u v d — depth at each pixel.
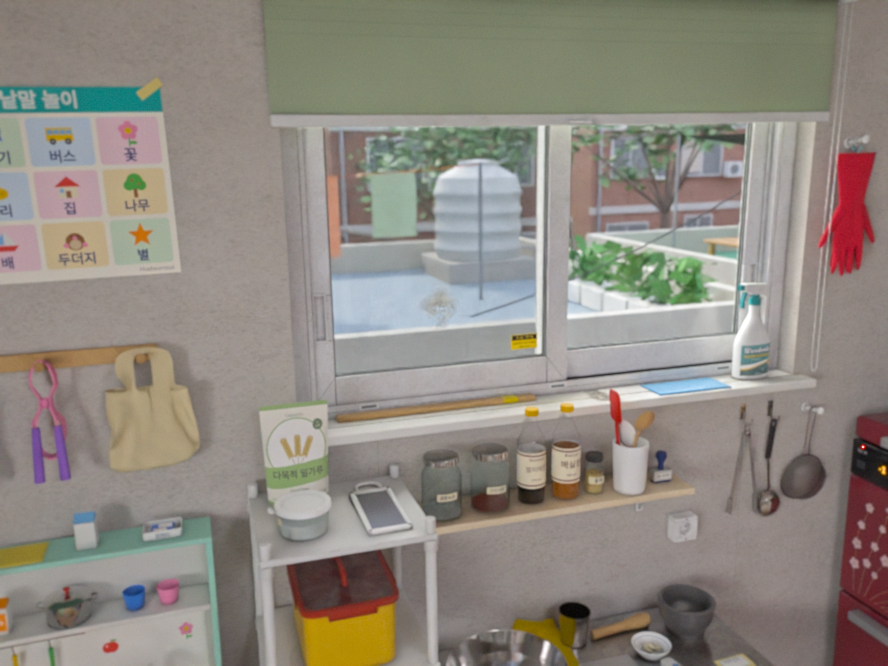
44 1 1.549
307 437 1.787
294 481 1.783
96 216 1.651
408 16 1.741
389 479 1.929
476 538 2.085
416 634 1.822
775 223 2.235
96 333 1.700
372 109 1.757
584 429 2.114
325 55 1.704
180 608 1.761
